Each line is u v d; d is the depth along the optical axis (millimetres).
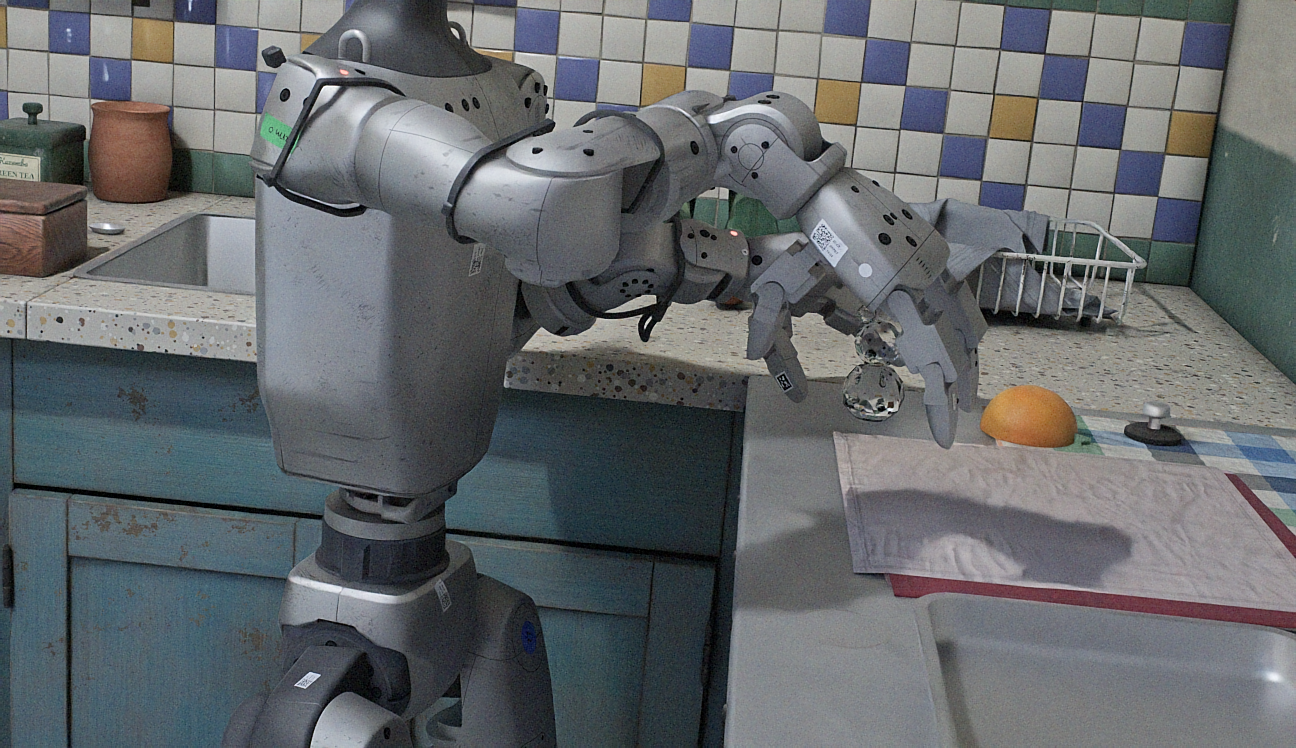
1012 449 1294
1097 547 1098
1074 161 1960
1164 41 1918
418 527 1201
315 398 1121
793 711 846
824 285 1346
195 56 2008
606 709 1573
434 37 1128
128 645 1596
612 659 1560
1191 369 1598
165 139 1959
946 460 1252
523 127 1198
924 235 1010
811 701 859
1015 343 1642
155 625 1588
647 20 1960
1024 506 1165
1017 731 841
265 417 1543
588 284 1311
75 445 1564
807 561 1044
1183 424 1412
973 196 1977
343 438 1137
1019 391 1331
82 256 1663
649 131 936
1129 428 1357
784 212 999
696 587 1530
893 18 1935
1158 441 1338
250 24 1995
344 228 1080
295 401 1128
